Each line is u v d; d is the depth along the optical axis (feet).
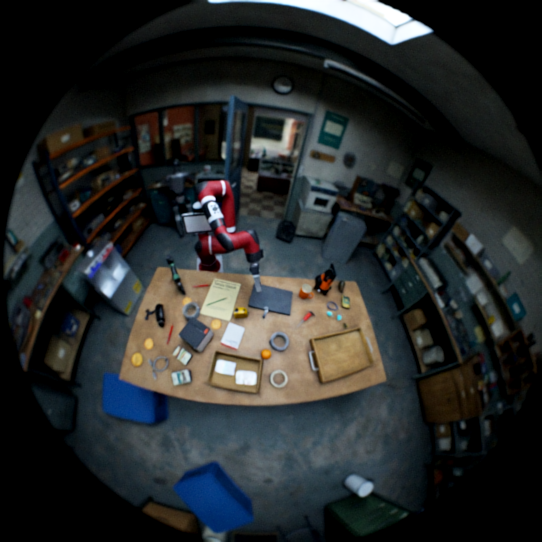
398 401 4.240
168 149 9.534
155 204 7.207
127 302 4.556
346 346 3.200
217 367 2.457
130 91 2.866
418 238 6.833
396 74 2.073
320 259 9.012
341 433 3.489
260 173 13.072
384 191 9.132
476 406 1.533
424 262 5.802
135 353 2.124
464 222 4.342
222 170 7.721
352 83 4.282
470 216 3.963
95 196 3.420
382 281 8.877
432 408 3.270
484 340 2.848
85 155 2.679
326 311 3.776
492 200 2.645
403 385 4.725
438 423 2.820
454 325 3.881
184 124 10.376
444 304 4.616
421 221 6.534
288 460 2.772
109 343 3.633
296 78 4.354
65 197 2.391
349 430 3.557
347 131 6.416
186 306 3.007
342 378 2.725
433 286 5.233
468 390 2.169
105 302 4.533
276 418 3.745
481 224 3.428
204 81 3.961
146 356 2.203
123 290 4.311
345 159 7.583
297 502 1.598
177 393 1.975
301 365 2.828
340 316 3.630
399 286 6.923
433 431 2.913
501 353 1.829
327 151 7.392
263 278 4.090
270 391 2.403
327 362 2.908
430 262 5.952
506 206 2.005
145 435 2.189
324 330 3.427
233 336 2.952
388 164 7.628
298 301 3.829
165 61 2.243
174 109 7.842
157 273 3.483
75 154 2.109
